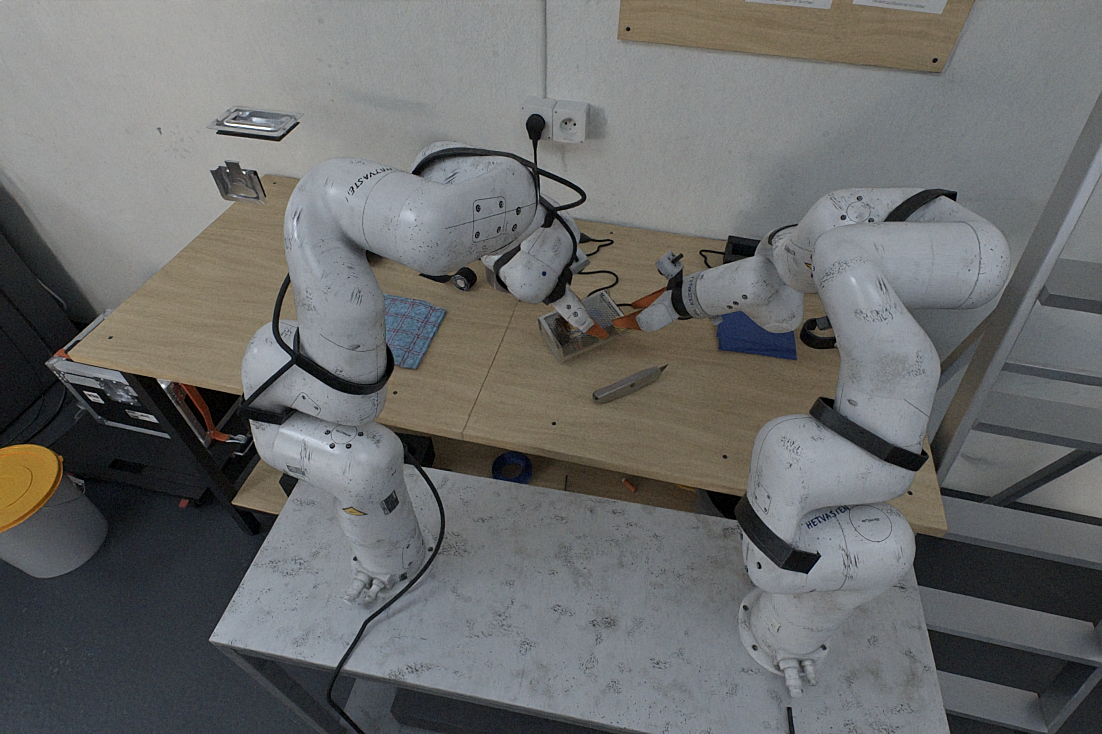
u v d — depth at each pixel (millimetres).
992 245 545
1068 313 1396
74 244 2035
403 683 808
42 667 1525
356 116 1445
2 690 1488
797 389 1133
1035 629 1198
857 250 545
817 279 580
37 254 2121
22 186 1886
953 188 1251
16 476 1563
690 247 1431
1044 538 1090
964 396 1007
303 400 629
